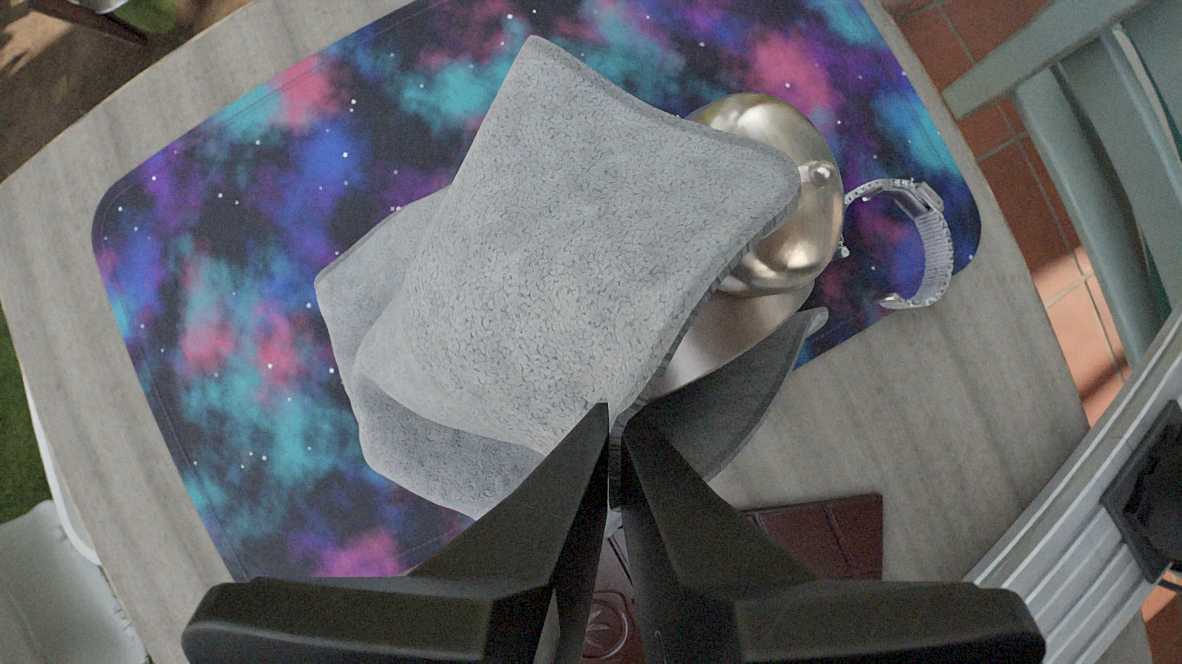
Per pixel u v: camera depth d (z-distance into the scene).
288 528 0.274
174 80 0.284
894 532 0.283
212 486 0.274
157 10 0.919
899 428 0.286
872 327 0.287
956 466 0.286
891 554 0.283
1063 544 0.260
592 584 0.105
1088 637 0.253
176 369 0.276
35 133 1.013
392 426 0.263
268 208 0.281
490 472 0.269
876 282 0.287
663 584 0.079
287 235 0.280
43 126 1.014
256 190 0.281
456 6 0.287
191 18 1.015
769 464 0.283
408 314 0.151
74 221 0.279
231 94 0.284
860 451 0.285
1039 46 0.452
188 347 0.276
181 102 0.284
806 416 0.285
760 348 0.227
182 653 0.270
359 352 0.242
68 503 0.731
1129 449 0.258
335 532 0.274
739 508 0.282
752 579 0.070
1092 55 0.436
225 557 0.272
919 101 0.292
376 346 0.217
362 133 0.283
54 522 0.954
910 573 0.283
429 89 0.285
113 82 1.022
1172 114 0.376
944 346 0.288
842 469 0.284
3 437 0.982
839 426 0.285
